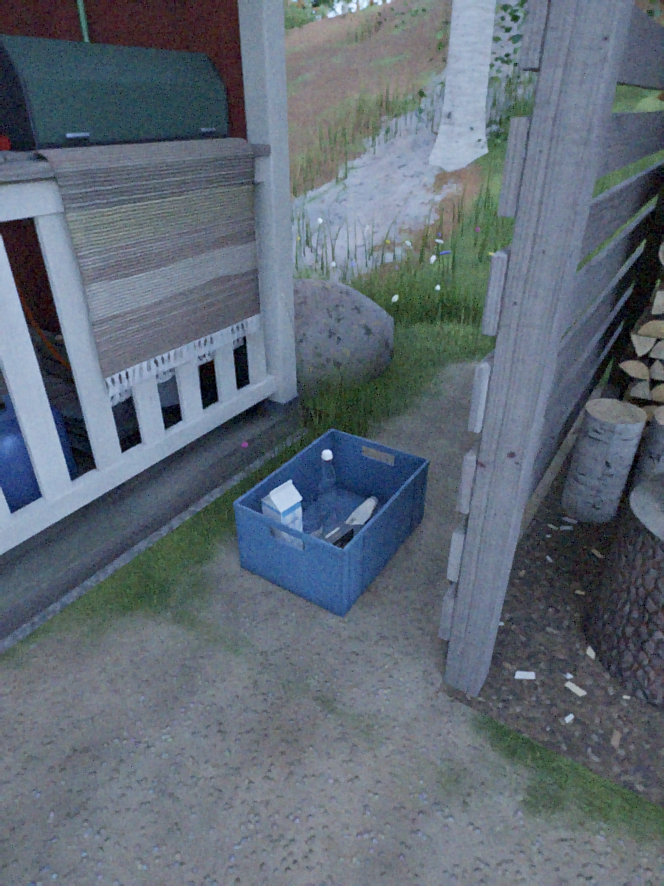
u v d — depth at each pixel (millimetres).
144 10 1735
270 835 890
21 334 1221
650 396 1644
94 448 1471
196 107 1540
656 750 1010
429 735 1032
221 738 1027
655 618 1024
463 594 997
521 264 704
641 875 844
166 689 1113
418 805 929
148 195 1330
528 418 787
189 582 1363
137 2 1737
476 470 872
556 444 1577
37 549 1464
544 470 1521
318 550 1207
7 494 1480
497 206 3738
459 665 1083
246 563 1381
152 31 1752
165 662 1167
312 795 942
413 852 870
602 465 1465
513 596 1327
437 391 2273
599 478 1483
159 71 1440
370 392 2041
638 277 2112
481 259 3571
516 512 878
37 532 1380
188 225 1457
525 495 906
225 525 1548
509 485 850
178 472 1771
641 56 1060
